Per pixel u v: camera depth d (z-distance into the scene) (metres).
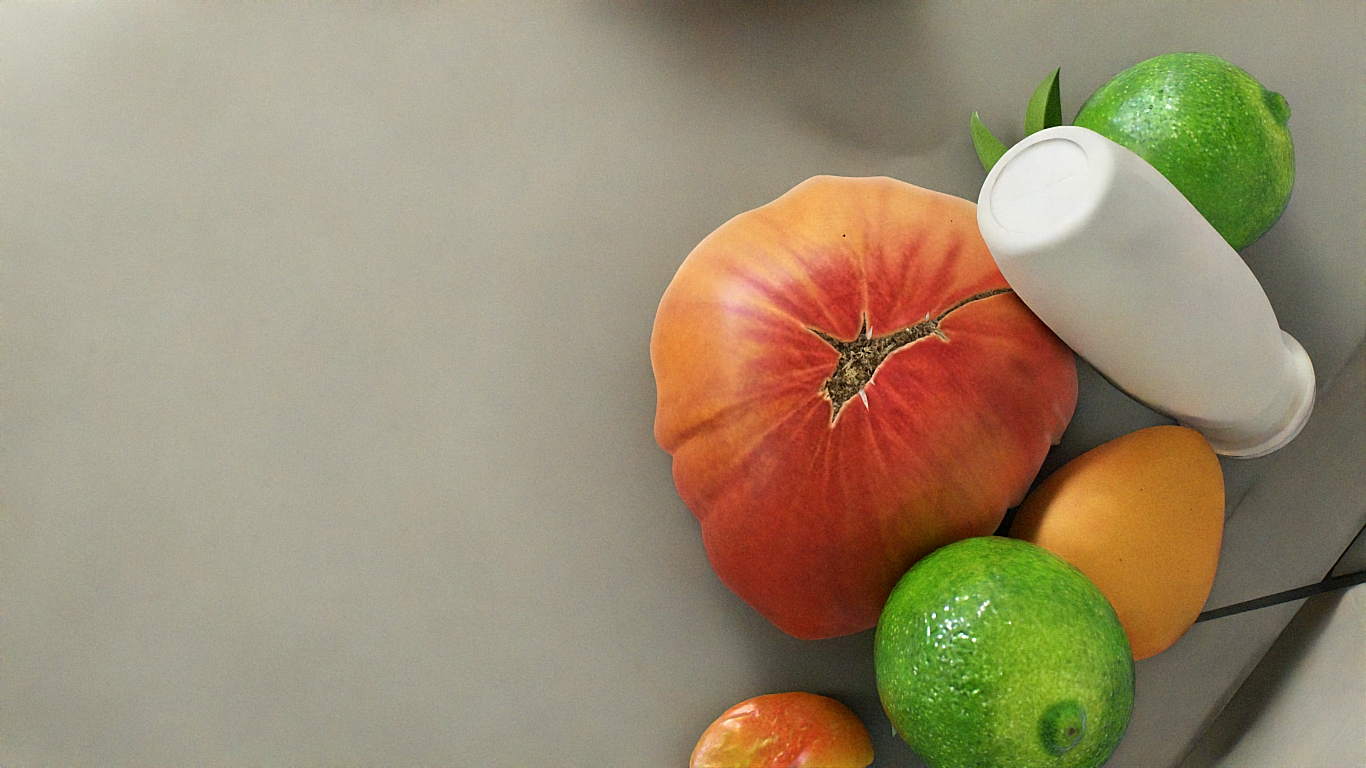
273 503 0.458
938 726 0.374
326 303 0.477
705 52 0.502
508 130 0.494
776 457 0.404
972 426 0.406
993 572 0.382
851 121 0.495
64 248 0.482
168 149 0.492
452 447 0.463
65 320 0.475
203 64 0.501
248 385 0.469
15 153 0.491
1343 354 0.472
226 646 0.446
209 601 0.450
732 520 0.412
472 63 0.501
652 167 0.490
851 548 0.402
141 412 0.466
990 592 0.378
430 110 0.496
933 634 0.378
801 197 0.439
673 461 0.434
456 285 0.478
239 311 0.476
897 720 0.387
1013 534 0.428
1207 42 0.503
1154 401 0.426
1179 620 0.414
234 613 0.449
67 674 0.443
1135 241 0.392
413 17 0.506
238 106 0.496
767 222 0.434
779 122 0.495
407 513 0.457
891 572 0.406
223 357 0.471
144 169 0.490
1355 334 0.474
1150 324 0.403
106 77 0.499
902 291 0.413
